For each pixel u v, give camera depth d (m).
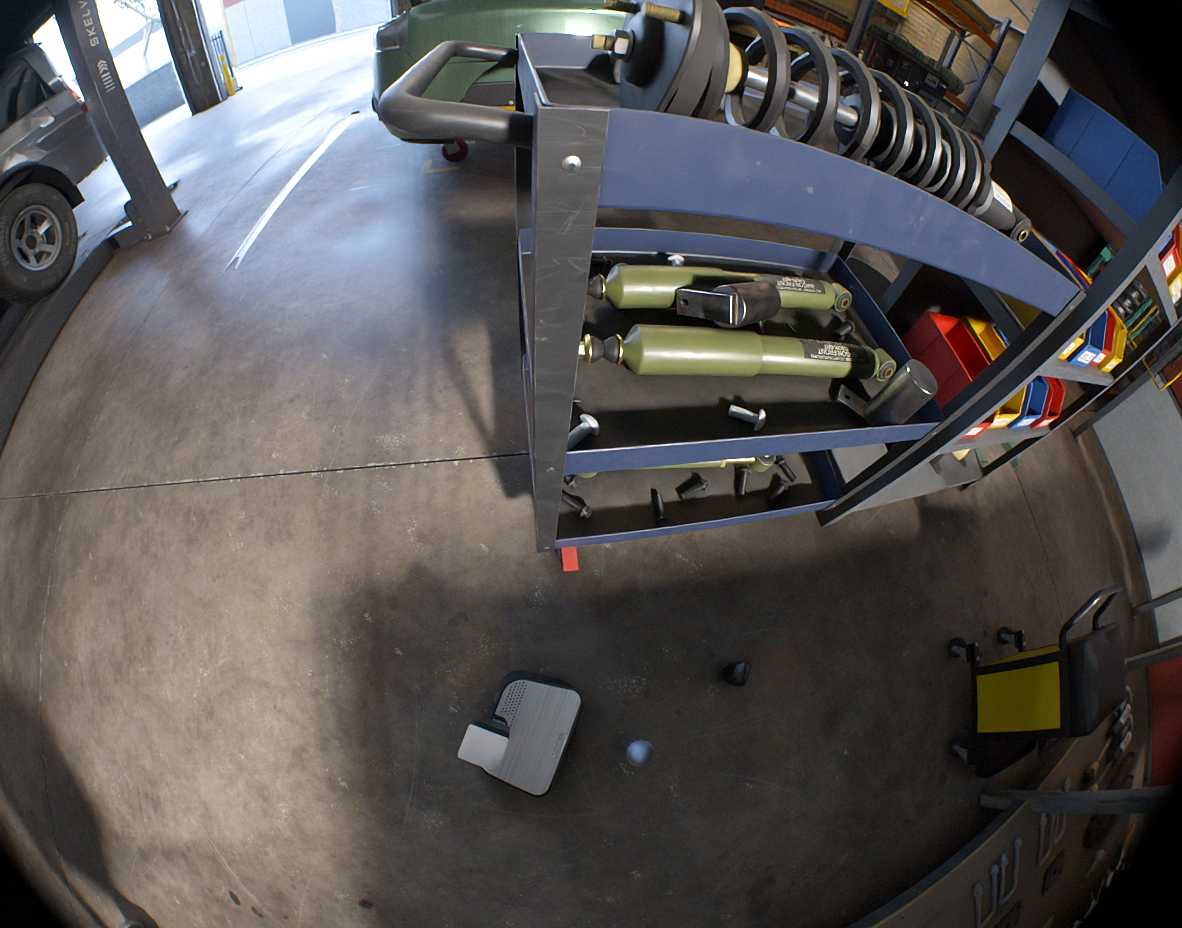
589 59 0.392
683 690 0.781
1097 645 0.345
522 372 0.959
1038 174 0.331
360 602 0.819
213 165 2.196
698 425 0.535
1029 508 1.068
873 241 0.216
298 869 0.479
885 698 0.756
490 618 0.834
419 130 0.171
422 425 1.047
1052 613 0.839
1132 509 0.892
